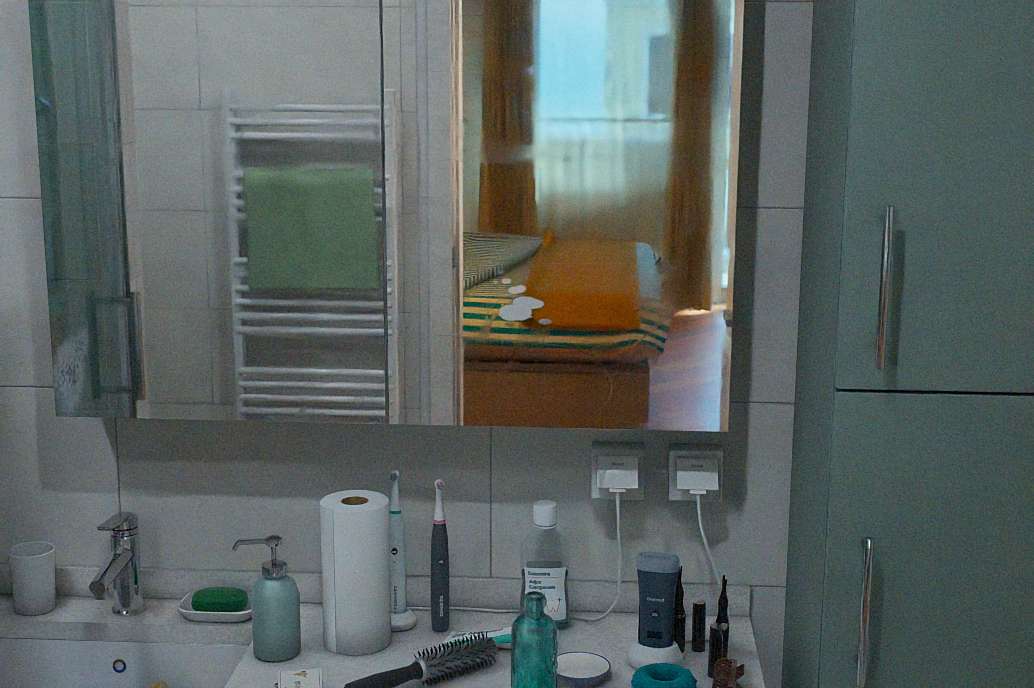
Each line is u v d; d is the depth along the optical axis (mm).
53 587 2342
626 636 2262
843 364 1847
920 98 1771
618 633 2272
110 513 2386
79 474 2374
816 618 1985
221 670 2302
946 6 1746
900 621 1916
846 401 1857
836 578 1909
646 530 2333
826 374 1934
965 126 1774
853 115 1780
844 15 1839
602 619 2325
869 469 1875
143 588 2395
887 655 1928
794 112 2176
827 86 1977
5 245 2299
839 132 1862
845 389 1870
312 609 2358
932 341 1834
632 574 2350
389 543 2208
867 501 1884
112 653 2311
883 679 1935
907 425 1859
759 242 2222
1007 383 1839
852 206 1804
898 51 1760
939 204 1796
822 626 1937
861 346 1841
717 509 2318
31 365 2339
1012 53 1752
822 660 1936
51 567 2330
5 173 2274
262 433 2339
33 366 2340
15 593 2323
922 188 1794
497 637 2205
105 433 2356
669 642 2144
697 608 2192
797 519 2207
